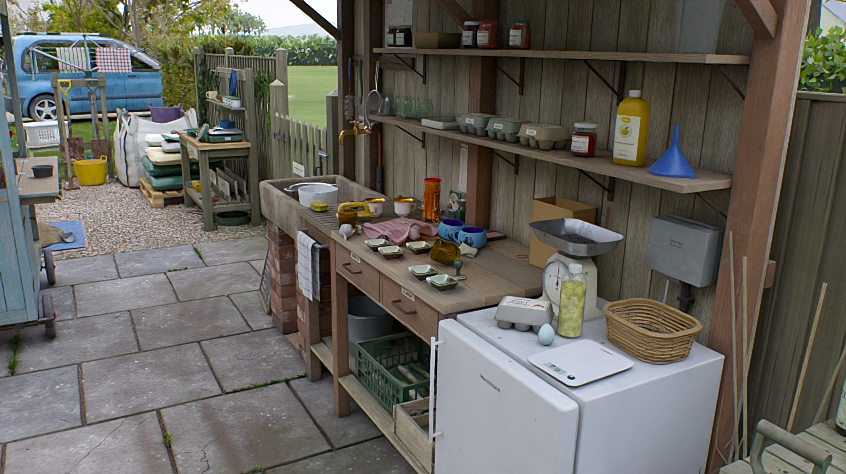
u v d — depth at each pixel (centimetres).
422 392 249.9
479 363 170.0
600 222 213.7
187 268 482.9
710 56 145.4
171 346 357.8
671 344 159.6
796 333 169.2
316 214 290.4
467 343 174.5
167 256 509.1
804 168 162.8
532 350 168.4
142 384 315.7
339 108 379.5
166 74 1097.4
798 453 115.9
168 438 271.3
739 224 159.8
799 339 168.5
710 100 171.2
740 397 174.3
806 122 160.1
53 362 335.1
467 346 174.4
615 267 209.7
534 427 151.8
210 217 577.2
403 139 329.5
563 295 173.5
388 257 227.1
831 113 154.5
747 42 159.8
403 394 245.3
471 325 183.8
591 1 204.5
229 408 296.5
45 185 349.7
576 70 214.4
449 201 286.3
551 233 198.1
